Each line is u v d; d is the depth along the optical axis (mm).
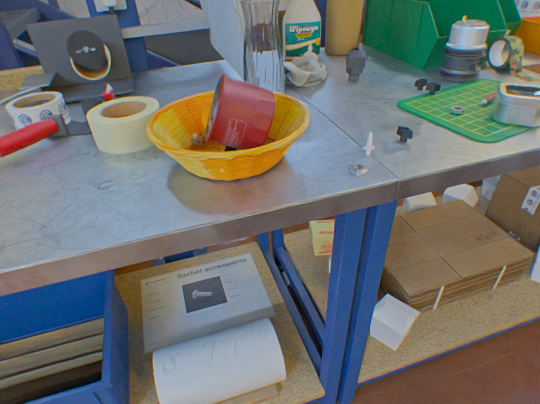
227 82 491
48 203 507
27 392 954
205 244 476
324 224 1351
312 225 1366
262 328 945
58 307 1123
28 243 439
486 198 1622
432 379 1151
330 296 761
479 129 623
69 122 733
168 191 516
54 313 1132
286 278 1525
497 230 1268
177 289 1279
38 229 461
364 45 1133
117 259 446
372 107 727
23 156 628
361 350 895
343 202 508
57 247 431
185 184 529
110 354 846
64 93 859
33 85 794
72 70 882
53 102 684
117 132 591
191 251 1470
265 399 950
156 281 1313
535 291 1199
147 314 1198
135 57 997
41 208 498
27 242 441
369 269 705
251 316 1174
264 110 499
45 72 866
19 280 420
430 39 856
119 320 1069
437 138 609
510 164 574
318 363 1060
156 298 1251
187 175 549
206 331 1137
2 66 1199
